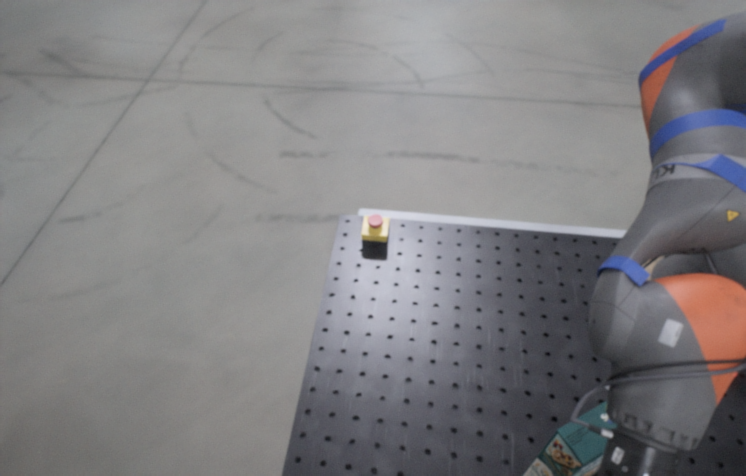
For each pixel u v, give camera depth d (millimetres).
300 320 2204
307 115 3153
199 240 2518
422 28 3812
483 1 4066
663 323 552
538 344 1160
